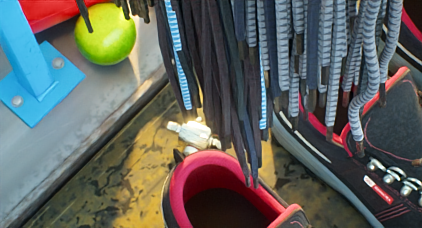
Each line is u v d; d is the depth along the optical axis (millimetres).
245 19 457
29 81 993
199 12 471
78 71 1033
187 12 495
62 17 1009
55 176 984
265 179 981
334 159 903
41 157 1005
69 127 1015
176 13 486
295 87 482
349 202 948
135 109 1019
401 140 858
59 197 988
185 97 575
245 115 547
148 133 1007
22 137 1015
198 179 929
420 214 878
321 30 396
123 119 1013
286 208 870
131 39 1006
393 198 877
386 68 457
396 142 859
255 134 566
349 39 455
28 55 961
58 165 1001
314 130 899
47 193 988
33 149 1009
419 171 867
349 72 479
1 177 1000
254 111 540
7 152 1010
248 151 600
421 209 876
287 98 459
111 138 1019
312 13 372
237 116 551
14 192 993
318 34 416
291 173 981
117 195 985
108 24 992
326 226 959
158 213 975
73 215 981
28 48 953
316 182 976
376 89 438
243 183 878
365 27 400
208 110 554
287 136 946
